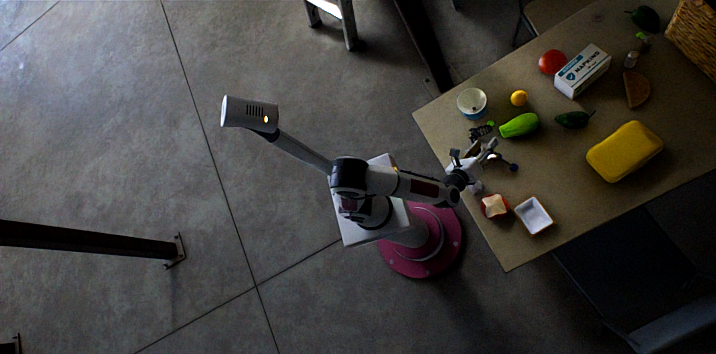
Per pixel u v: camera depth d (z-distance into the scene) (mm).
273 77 3216
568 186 1583
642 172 1503
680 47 1535
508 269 1589
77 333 3317
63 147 3971
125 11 4138
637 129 1477
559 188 1593
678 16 1454
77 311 3376
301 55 3168
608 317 1671
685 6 1393
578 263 1744
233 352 2761
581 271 1735
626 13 1660
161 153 3462
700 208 2019
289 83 3143
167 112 3556
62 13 4558
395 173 1171
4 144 4350
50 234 2306
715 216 1990
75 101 4079
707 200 2017
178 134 3443
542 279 2196
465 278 2340
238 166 3128
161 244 3021
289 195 2901
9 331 3615
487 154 1400
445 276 2383
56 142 4031
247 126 1137
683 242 2011
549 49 1738
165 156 3436
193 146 3347
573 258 1754
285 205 2893
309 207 2819
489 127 1751
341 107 2921
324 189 2811
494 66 1809
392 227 1655
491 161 1644
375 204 1597
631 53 1535
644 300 1642
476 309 2279
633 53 1532
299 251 2765
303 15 3259
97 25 4257
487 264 2315
